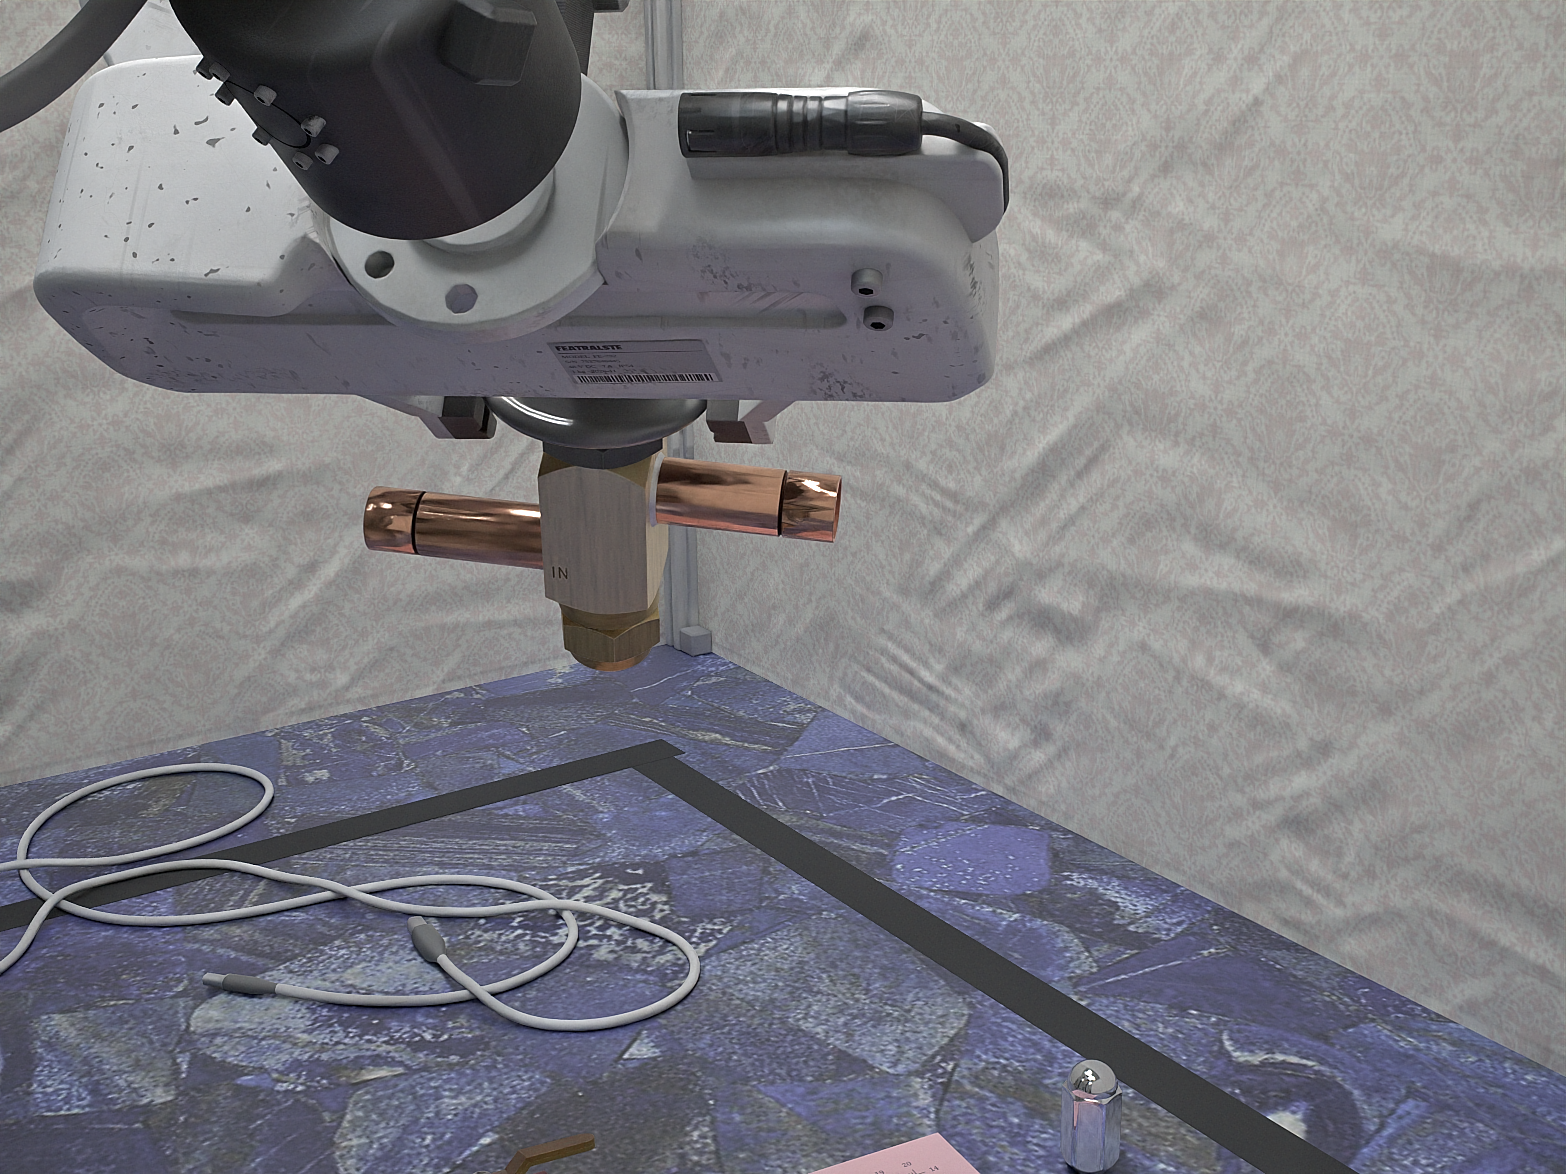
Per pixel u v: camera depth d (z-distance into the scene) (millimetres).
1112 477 965
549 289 342
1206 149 871
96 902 973
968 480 1069
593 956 907
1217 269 878
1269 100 834
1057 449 998
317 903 968
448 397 446
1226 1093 780
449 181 302
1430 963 841
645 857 1018
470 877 985
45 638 1125
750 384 389
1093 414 969
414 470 1237
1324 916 892
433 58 275
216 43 273
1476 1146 741
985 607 1076
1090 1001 857
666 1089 789
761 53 1174
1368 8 781
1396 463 809
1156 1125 758
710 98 321
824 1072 801
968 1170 725
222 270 344
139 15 422
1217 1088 784
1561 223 722
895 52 1058
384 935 932
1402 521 812
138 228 350
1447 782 815
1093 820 1027
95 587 1135
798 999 863
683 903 962
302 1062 815
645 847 1031
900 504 1131
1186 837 965
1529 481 754
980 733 1102
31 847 1043
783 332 364
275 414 1173
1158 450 933
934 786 1111
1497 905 804
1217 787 939
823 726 1212
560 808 1086
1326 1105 771
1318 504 850
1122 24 903
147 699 1170
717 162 330
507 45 273
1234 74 849
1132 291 929
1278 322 852
